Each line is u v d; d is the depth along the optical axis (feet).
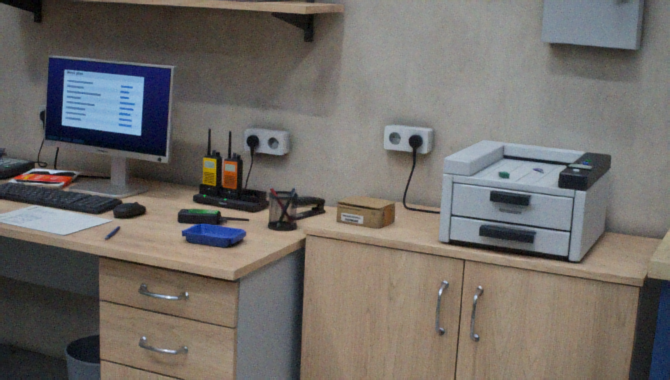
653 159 9.567
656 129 9.510
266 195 11.303
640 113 9.546
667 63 9.369
